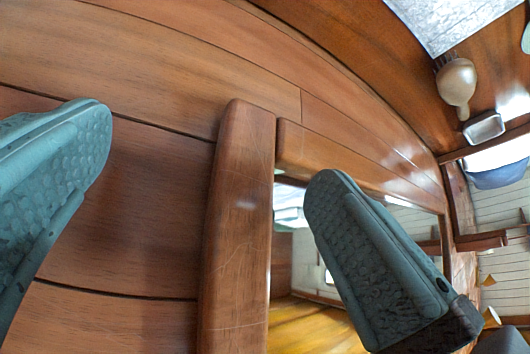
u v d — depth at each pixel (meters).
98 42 0.084
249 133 0.104
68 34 0.072
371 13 0.182
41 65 0.061
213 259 0.076
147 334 0.064
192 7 0.137
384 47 0.225
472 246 0.377
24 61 0.054
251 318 0.074
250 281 0.080
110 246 0.069
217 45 0.139
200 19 0.138
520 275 0.729
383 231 0.053
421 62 0.234
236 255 0.081
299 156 0.120
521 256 0.766
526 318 0.563
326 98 0.204
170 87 0.107
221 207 0.084
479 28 0.149
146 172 0.088
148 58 0.103
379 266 0.051
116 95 0.087
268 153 0.107
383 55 0.238
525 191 0.844
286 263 0.105
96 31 0.084
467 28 0.157
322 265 0.118
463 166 0.800
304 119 0.169
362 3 0.173
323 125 0.183
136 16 0.104
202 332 0.065
